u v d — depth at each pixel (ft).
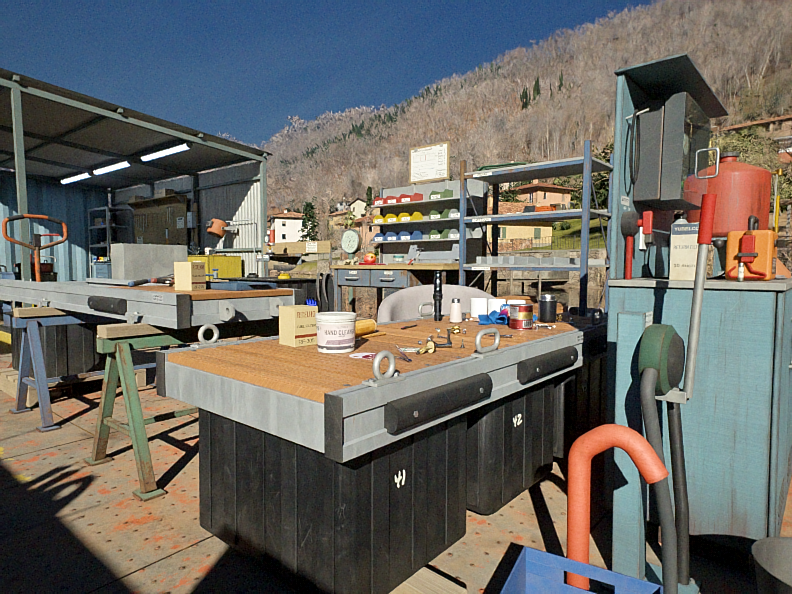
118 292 7.336
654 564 4.792
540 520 5.624
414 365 4.260
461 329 6.641
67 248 30.849
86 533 5.382
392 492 3.984
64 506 5.982
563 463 7.222
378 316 11.249
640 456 3.631
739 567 4.791
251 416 3.907
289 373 3.937
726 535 4.756
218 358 4.561
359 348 5.162
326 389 3.437
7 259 28.718
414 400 3.673
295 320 5.154
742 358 4.600
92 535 5.341
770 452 4.519
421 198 15.816
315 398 3.430
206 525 4.896
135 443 6.297
